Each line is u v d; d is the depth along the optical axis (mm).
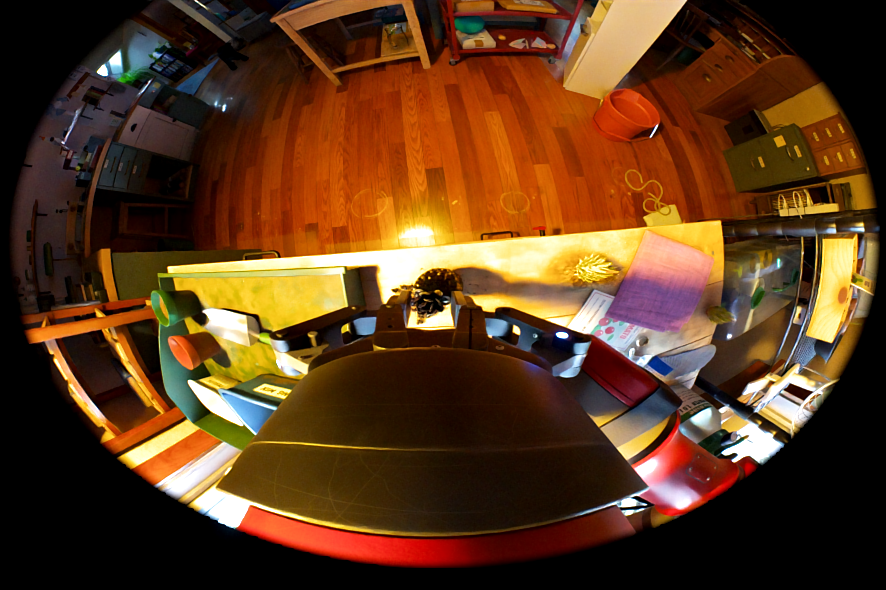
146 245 1088
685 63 828
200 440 150
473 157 1068
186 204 1244
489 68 1060
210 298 313
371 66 1136
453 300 157
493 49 913
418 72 1102
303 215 1153
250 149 1213
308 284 288
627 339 246
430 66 1072
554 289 262
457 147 1078
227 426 221
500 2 564
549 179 1033
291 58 879
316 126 1159
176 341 255
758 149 565
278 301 294
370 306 284
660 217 923
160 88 673
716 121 877
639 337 247
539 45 894
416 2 1125
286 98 1197
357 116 1132
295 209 1159
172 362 244
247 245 1197
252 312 300
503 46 922
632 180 986
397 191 1102
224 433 192
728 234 239
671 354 238
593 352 105
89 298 221
